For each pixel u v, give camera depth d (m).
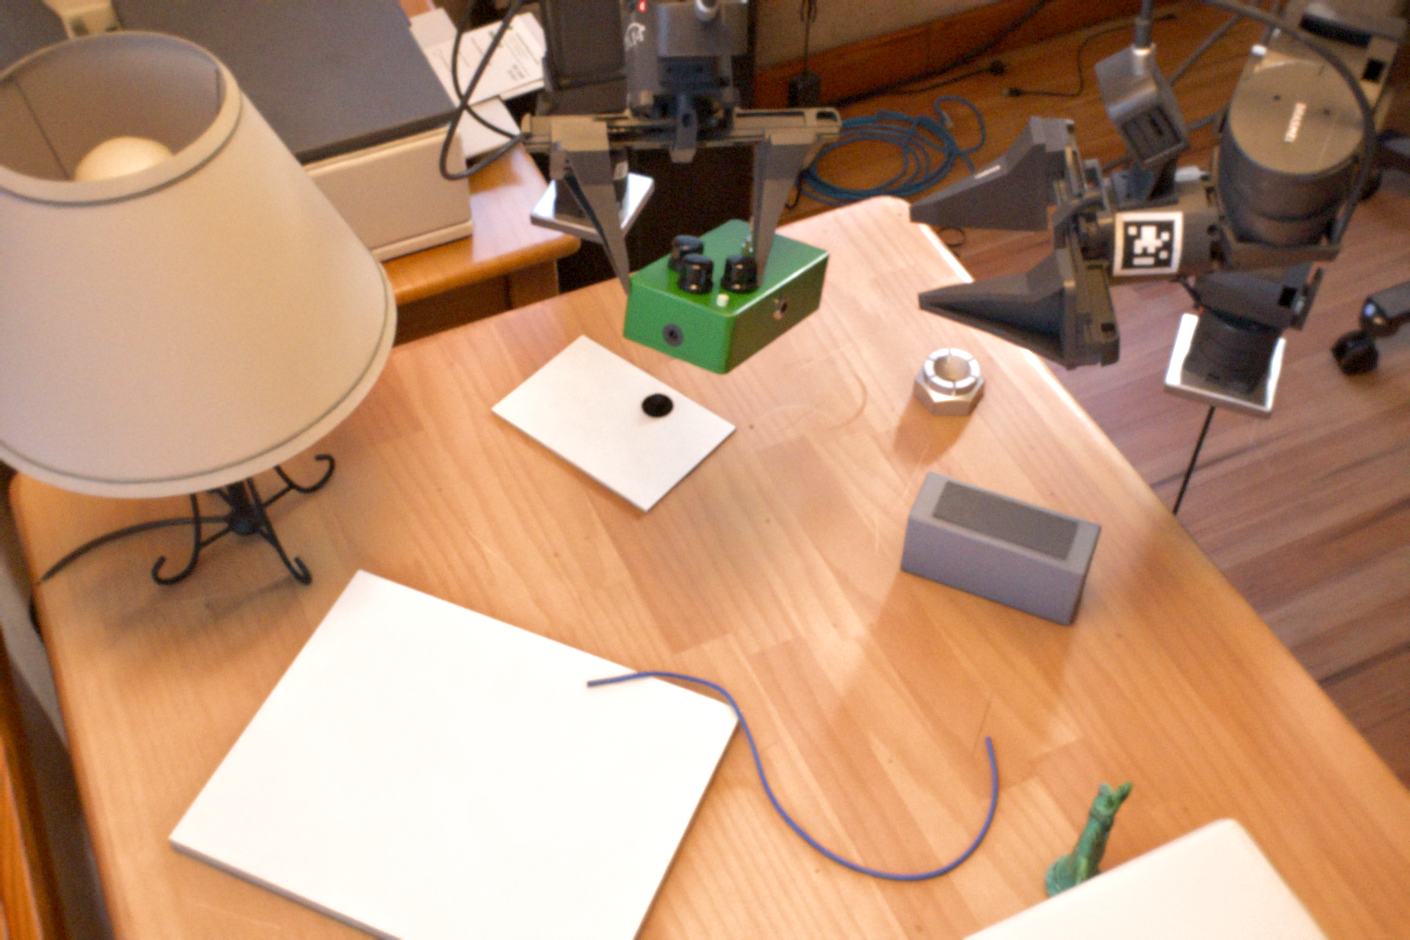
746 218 2.393
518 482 1.134
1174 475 2.115
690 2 0.752
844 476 1.138
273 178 0.859
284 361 0.874
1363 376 2.236
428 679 1.009
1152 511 1.117
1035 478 1.137
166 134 0.964
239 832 0.938
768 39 2.511
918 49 2.646
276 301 0.862
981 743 0.995
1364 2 0.835
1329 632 1.950
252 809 0.948
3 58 1.285
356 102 1.366
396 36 1.430
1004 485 1.133
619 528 1.106
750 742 0.983
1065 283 0.770
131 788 0.973
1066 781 0.977
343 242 0.926
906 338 1.230
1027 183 0.863
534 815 0.946
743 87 2.191
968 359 1.177
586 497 1.125
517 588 1.072
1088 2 2.743
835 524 1.109
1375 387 2.222
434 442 1.158
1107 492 1.129
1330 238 0.789
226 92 0.903
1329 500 2.088
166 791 0.971
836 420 1.173
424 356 1.216
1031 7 2.691
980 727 1.002
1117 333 0.776
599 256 2.279
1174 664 1.033
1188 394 1.181
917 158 2.544
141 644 1.042
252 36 1.429
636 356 1.216
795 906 0.923
